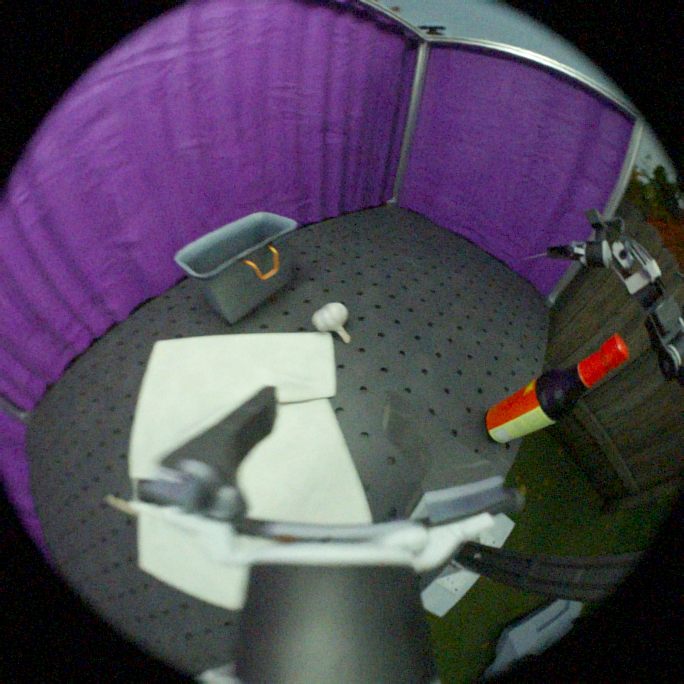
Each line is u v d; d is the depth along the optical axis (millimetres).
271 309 412
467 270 572
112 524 123
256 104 272
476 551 256
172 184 286
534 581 91
